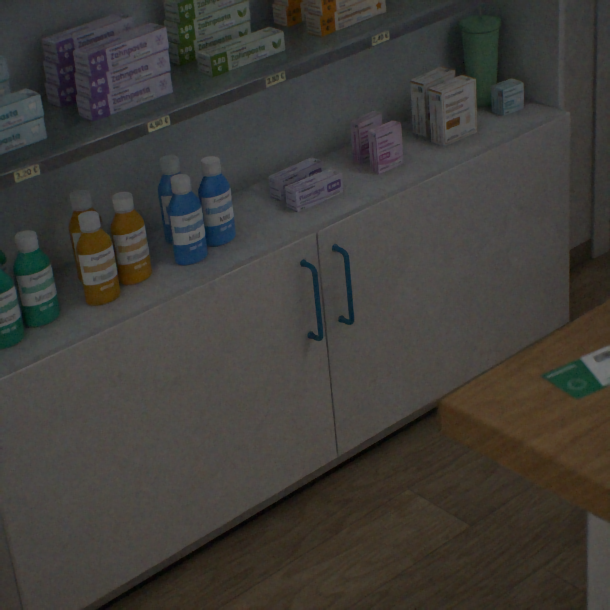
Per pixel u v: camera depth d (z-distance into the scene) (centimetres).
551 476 125.5
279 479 291.2
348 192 287.6
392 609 270.8
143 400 260.0
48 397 245.6
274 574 282.8
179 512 275.3
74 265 270.0
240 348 272.0
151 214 280.4
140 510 268.4
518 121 311.3
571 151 365.0
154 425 263.8
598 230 381.8
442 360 314.1
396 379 305.7
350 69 303.3
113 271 254.1
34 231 263.8
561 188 322.4
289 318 278.2
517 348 331.0
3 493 245.9
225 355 270.0
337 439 299.3
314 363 287.1
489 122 312.4
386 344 299.9
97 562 265.4
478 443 131.8
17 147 234.5
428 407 325.9
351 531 292.4
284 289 274.8
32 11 249.4
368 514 296.8
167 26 262.3
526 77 319.7
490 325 321.4
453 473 306.5
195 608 276.3
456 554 283.1
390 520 294.3
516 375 136.4
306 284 278.3
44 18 251.4
